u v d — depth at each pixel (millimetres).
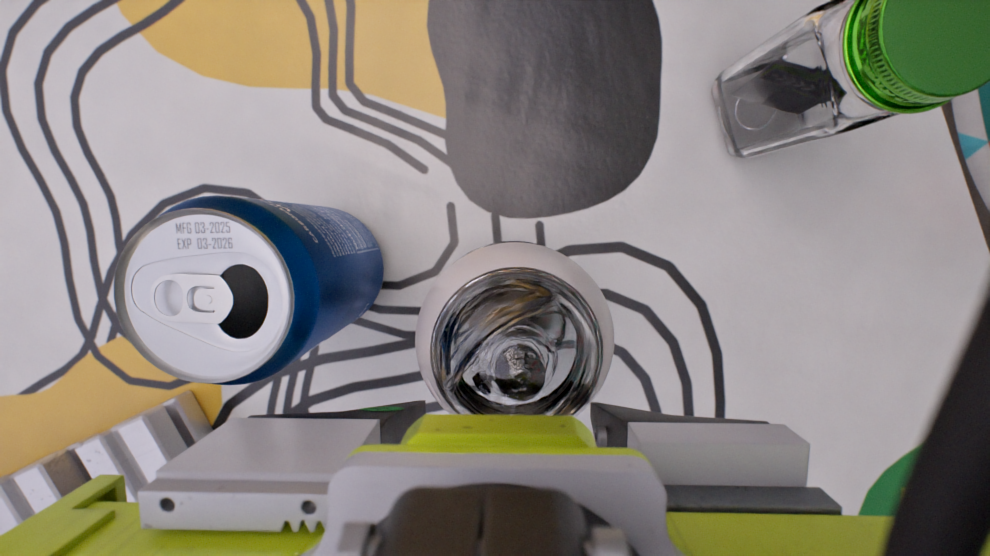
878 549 93
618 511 80
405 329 281
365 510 82
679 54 263
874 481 294
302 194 271
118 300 158
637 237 275
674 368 284
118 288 158
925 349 284
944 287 279
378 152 268
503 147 268
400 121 266
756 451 112
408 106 265
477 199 272
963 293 280
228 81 263
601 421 161
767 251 276
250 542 95
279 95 264
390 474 81
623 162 270
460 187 271
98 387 284
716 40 262
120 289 158
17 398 285
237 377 161
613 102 266
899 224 275
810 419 289
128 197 271
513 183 271
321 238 186
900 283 279
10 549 91
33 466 249
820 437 290
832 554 91
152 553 92
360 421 124
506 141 268
